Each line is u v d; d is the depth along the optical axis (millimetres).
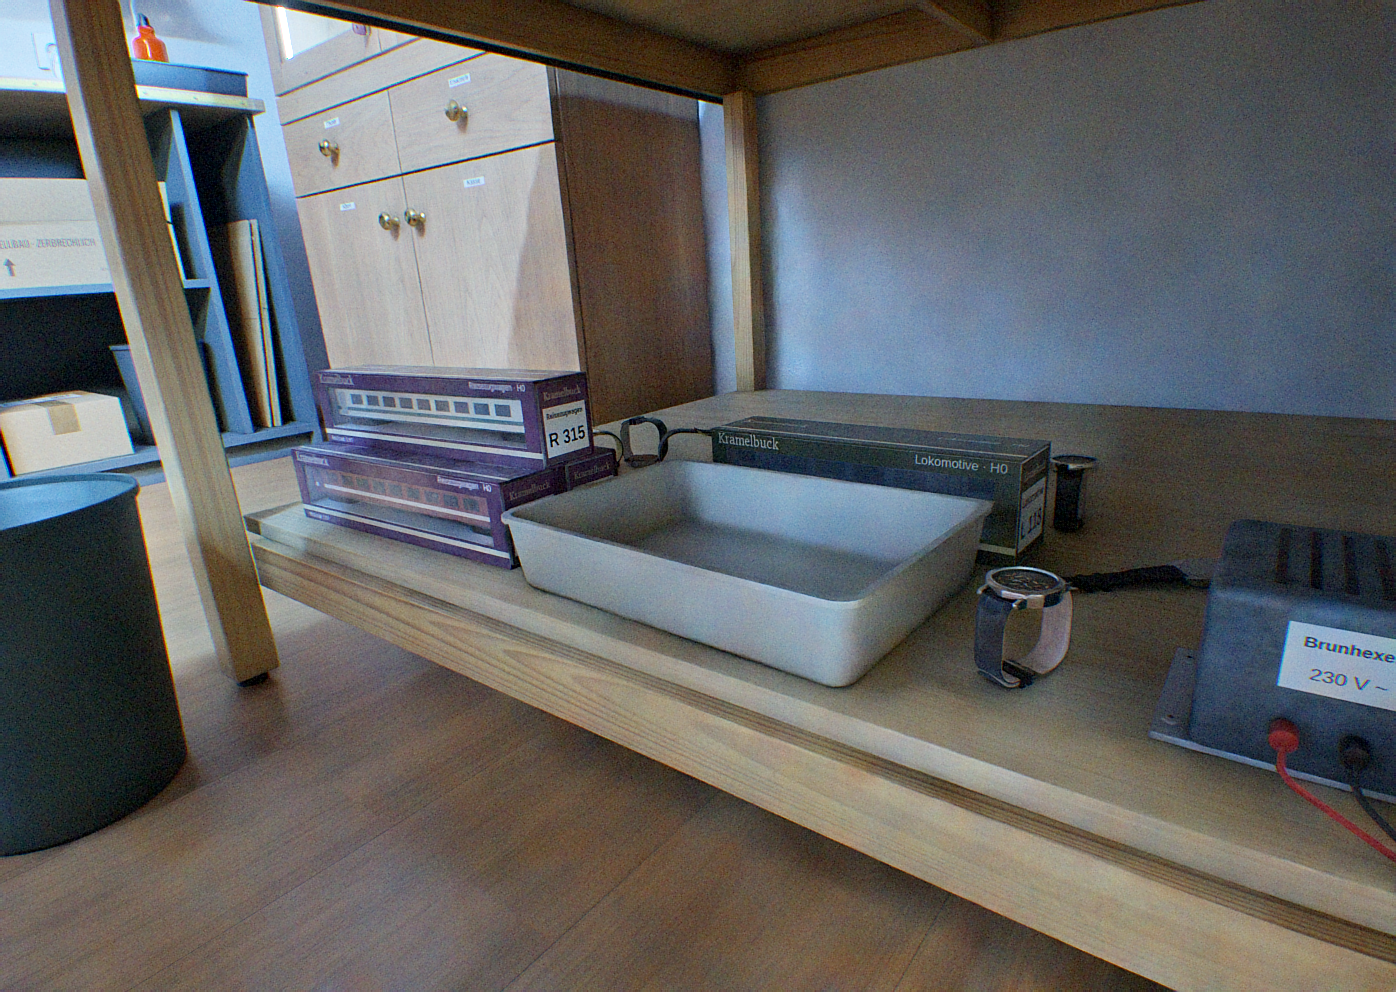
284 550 764
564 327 1329
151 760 642
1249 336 1057
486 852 564
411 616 625
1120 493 729
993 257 1236
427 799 627
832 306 1434
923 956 457
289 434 1997
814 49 1289
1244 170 1010
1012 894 343
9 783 563
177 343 724
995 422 1081
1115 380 1176
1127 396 1171
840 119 1328
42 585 549
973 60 1176
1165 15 1016
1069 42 1092
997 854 342
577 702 513
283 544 783
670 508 708
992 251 1234
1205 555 570
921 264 1310
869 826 384
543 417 623
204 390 747
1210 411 1068
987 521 589
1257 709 324
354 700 787
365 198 1587
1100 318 1165
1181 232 1073
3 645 538
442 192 1431
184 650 924
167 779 661
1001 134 1180
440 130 1386
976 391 1312
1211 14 985
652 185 1414
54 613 558
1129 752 351
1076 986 431
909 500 566
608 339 1378
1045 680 415
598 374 1370
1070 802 330
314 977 468
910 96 1247
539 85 1213
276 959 482
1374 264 954
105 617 593
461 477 629
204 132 1963
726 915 495
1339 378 1008
